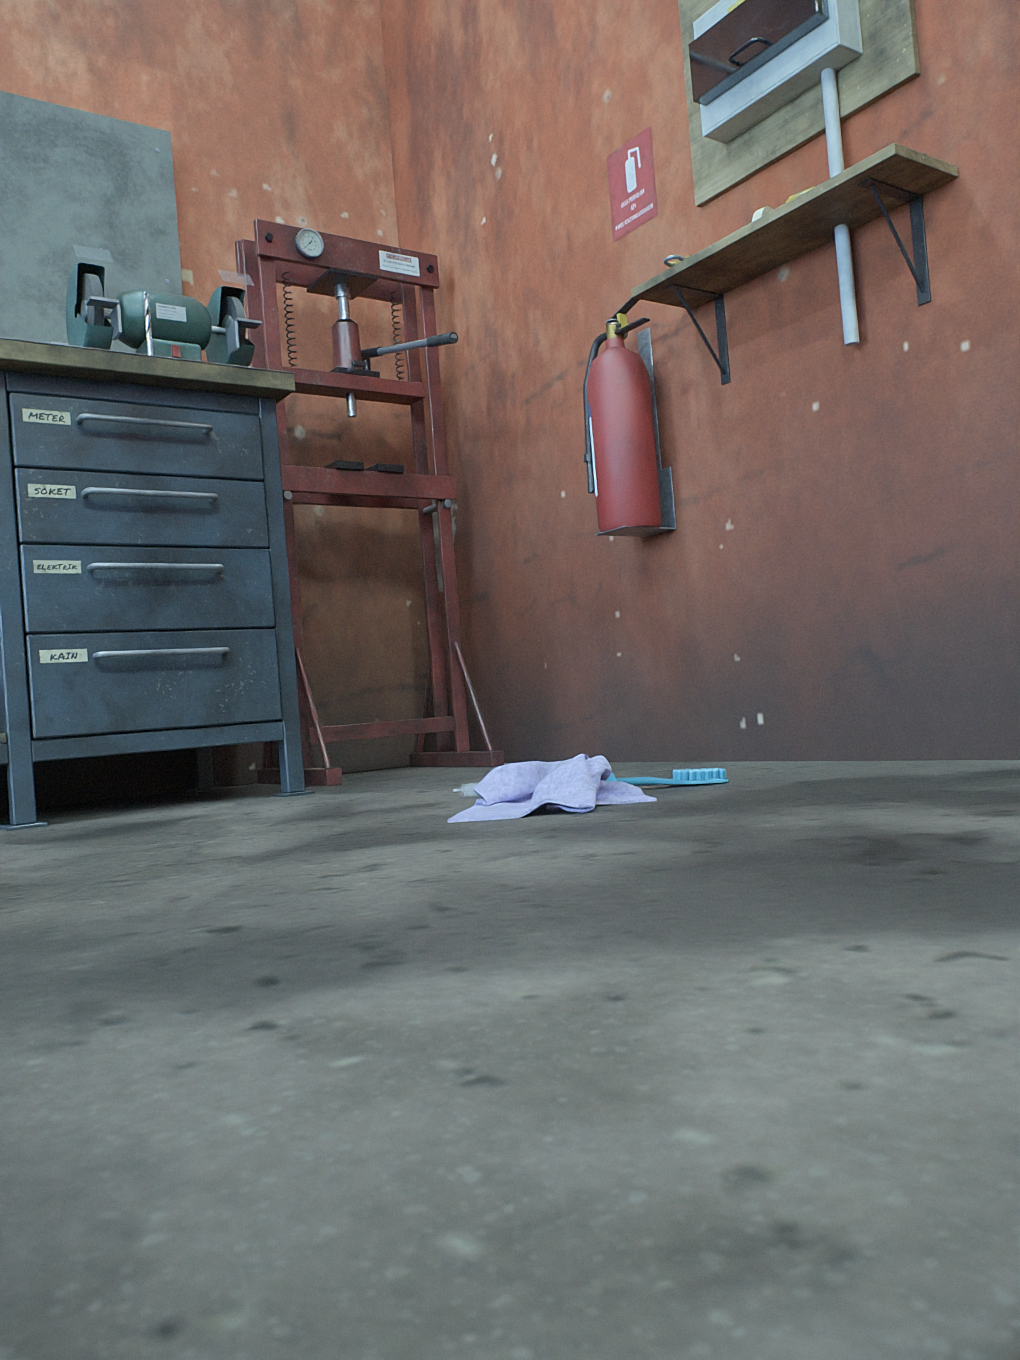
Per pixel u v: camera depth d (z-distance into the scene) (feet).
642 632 8.029
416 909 2.700
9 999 2.083
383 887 3.094
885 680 6.303
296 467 8.793
